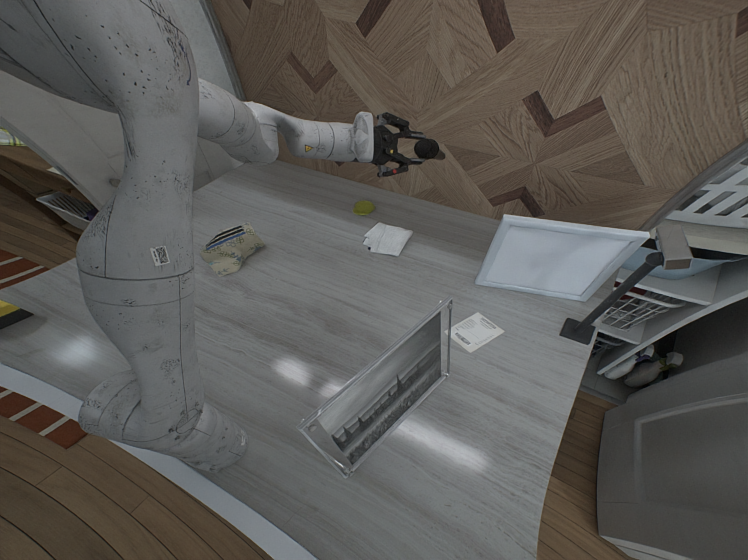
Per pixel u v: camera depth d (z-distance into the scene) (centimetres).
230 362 79.5
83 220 195.0
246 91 117.9
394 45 86.3
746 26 67.7
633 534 115.7
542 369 77.7
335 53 94.3
